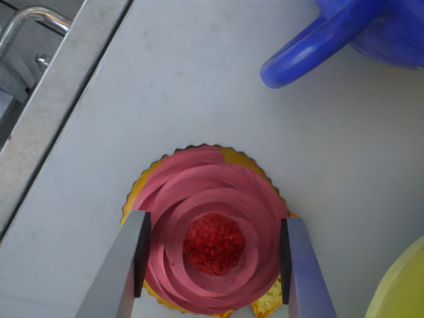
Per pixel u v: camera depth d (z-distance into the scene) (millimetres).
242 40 367
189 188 277
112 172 354
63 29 432
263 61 369
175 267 267
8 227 372
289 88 371
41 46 1189
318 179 372
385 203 378
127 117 356
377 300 312
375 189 377
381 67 380
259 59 369
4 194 348
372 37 304
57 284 349
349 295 374
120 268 233
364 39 311
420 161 382
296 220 271
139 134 357
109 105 355
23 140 350
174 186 276
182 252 263
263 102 368
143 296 355
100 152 354
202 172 280
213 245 246
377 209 377
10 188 348
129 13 358
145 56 359
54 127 353
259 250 267
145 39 359
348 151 375
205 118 363
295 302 227
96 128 354
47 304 347
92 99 354
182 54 362
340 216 374
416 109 383
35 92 352
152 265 277
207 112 363
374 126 378
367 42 311
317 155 373
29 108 351
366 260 376
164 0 361
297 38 336
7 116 1177
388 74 380
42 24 1190
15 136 349
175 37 361
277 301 362
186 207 270
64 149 351
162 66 360
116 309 212
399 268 310
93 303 214
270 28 370
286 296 248
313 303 220
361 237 376
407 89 382
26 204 347
